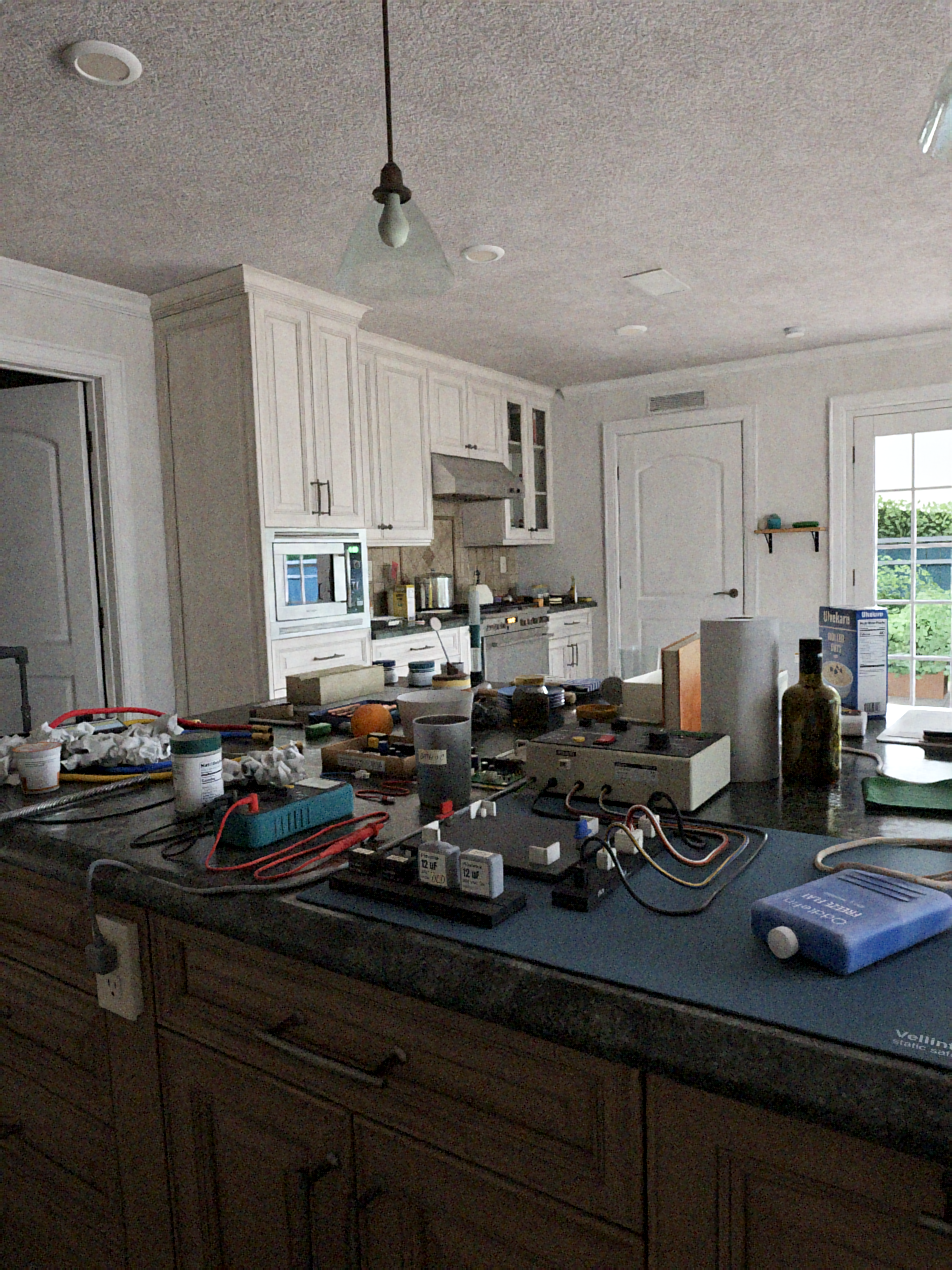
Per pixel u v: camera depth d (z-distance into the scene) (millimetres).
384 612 5113
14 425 3684
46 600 3723
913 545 4929
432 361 4895
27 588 3743
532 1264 719
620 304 4052
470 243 3199
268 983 871
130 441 3673
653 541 5799
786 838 956
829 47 1995
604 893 806
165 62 1968
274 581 3551
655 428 5705
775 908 692
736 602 5519
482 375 5333
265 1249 904
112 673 3681
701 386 5523
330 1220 844
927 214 3038
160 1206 1003
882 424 4956
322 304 3744
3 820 1124
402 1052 763
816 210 2979
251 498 3497
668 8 1835
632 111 2270
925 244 3345
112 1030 1025
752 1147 590
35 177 2517
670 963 674
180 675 3857
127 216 2830
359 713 1519
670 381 5617
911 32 1940
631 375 5685
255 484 3483
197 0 1753
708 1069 571
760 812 1064
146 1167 1012
